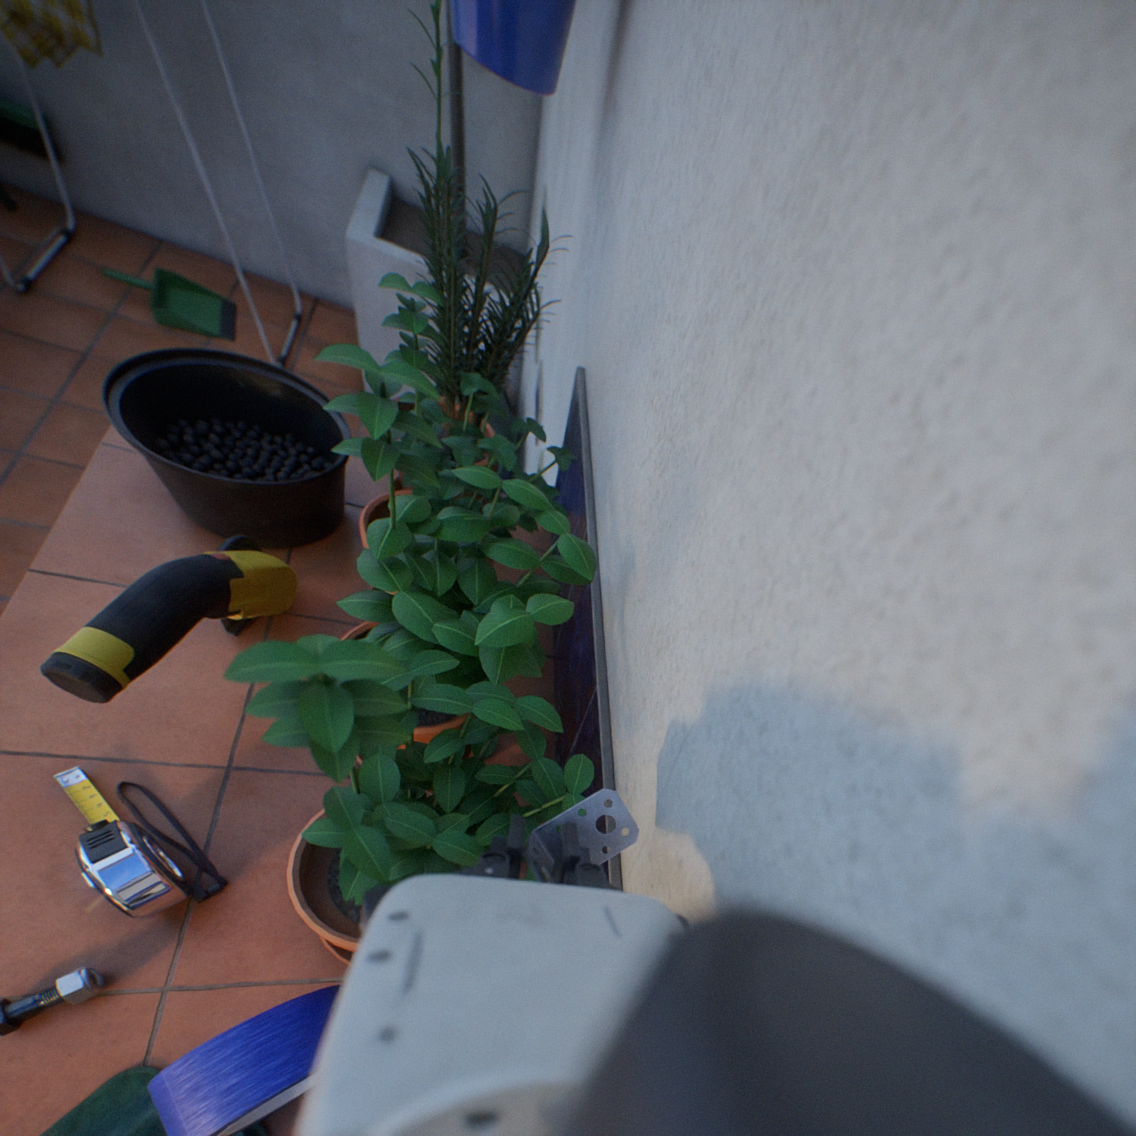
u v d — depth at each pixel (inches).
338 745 7.92
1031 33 4.61
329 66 64.69
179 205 73.45
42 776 17.06
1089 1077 3.72
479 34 21.16
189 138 54.15
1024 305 4.52
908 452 5.66
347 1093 3.68
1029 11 4.64
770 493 8.32
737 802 8.73
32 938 15.33
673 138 14.24
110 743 18.16
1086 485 3.97
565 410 31.02
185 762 18.76
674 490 12.51
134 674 15.58
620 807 10.87
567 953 5.53
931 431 5.38
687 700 11.00
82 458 57.44
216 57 63.27
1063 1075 2.05
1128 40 3.88
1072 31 4.27
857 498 6.38
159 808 17.82
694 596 10.98
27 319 62.35
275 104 66.76
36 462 55.37
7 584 49.36
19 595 19.09
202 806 18.37
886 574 5.85
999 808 4.46
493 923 5.79
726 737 9.24
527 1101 3.41
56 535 20.47
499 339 20.74
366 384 76.80
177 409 22.58
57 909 15.81
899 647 5.61
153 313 68.28
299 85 65.68
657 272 14.91
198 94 65.47
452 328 19.62
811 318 7.54
